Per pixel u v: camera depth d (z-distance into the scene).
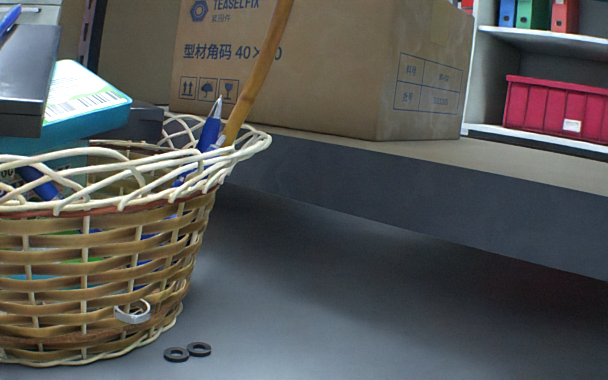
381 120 0.493
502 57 1.956
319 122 0.526
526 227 0.315
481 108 1.886
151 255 0.265
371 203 0.387
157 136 0.356
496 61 1.913
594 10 1.871
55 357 0.245
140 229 0.248
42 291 0.223
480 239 0.336
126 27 0.812
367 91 0.490
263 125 0.566
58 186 0.349
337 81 0.508
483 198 0.332
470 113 1.817
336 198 0.407
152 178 0.418
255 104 0.572
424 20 0.519
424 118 0.567
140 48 0.853
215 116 0.330
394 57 0.486
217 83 0.603
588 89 1.565
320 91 0.521
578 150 1.578
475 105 1.837
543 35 1.582
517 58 2.096
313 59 0.521
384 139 0.506
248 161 0.462
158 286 0.286
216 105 0.331
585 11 1.900
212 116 0.330
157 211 0.253
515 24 1.768
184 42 0.630
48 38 0.300
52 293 0.229
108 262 0.241
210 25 0.601
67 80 0.310
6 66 0.254
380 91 0.482
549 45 1.776
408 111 0.533
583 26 1.921
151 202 0.246
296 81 0.537
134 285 0.265
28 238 0.213
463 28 0.604
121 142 0.432
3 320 0.222
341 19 0.496
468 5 2.095
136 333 0.282
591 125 1.585
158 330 0.306
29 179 0.279
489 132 1.774
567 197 0.296
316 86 0.523
